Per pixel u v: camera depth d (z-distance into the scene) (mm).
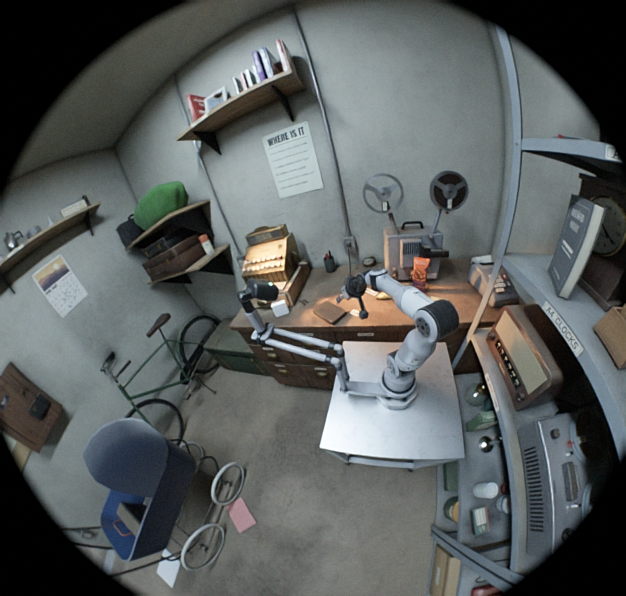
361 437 509
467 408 733
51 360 516
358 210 1034
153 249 1078
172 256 1053
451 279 902
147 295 1415
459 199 586
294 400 1514
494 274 460
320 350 1041
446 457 381
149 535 301
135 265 1274
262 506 859
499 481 406
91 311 879
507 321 444
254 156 893
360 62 435
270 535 689
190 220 1095
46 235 413
